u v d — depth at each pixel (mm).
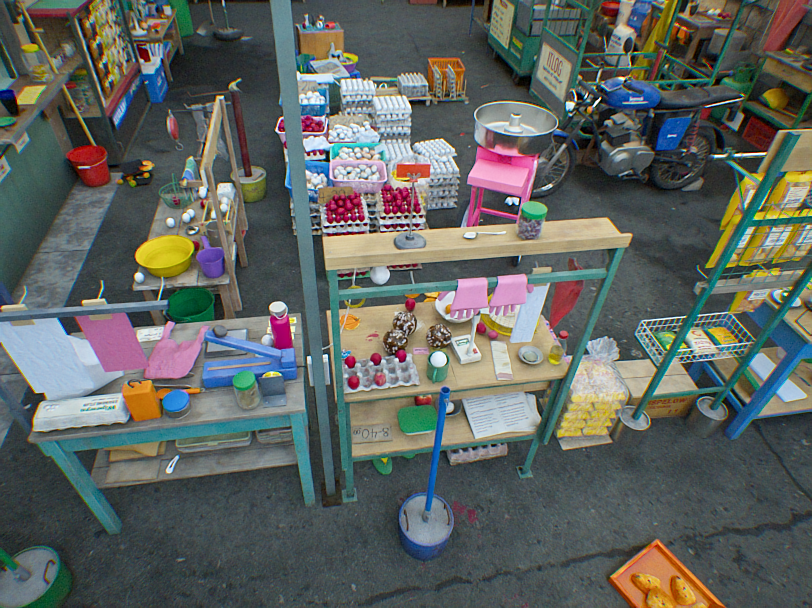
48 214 3883
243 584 2101
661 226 4139
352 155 4006
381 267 1574
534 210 1504
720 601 2104
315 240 3868
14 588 1922
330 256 1426
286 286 3472
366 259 1447
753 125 5354
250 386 1758
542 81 4754
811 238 1959
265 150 4920
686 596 2067
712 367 3041
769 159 1667
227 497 2371
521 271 3662
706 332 2461
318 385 1860
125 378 1920
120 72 5037
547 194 4380
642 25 6745
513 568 2176
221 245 2805
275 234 3911
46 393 1726
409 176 1389
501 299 1626
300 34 5640
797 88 5126
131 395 1691
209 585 2095
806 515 2384
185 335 2090
